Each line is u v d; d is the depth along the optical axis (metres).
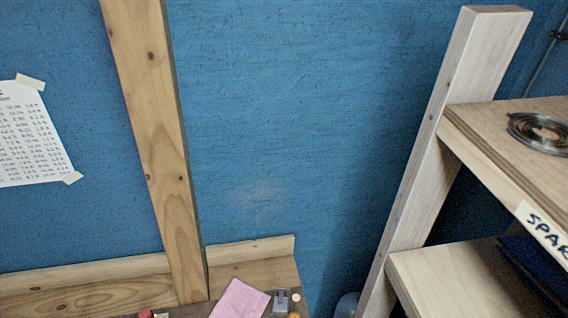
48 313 1.014
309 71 0.816
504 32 0.481
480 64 0.506
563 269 0.685
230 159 0.929
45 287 1.061
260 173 0.981
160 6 0.536
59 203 0.903
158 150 0.694
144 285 1.097
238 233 1.122
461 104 0.540
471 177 1.196
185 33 0.705
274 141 0.921
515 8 0.482
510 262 0.743
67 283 1.071
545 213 0.388
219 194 0.999
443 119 0.547
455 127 0.522
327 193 1.090
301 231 1.182
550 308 0.660
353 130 0.954
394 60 0.844
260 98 0.833
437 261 0.759
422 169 0.623
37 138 0.777
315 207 1.120
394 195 1.165
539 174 0.411
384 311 0.960
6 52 0.658
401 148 1.034
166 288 1.092
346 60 0.817
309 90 0.847
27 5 0.618
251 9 0.703
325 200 1.109
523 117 0.509
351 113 0.916
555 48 0.891
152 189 0.752
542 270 0.681
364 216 1.202
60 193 0.884
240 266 1.166
